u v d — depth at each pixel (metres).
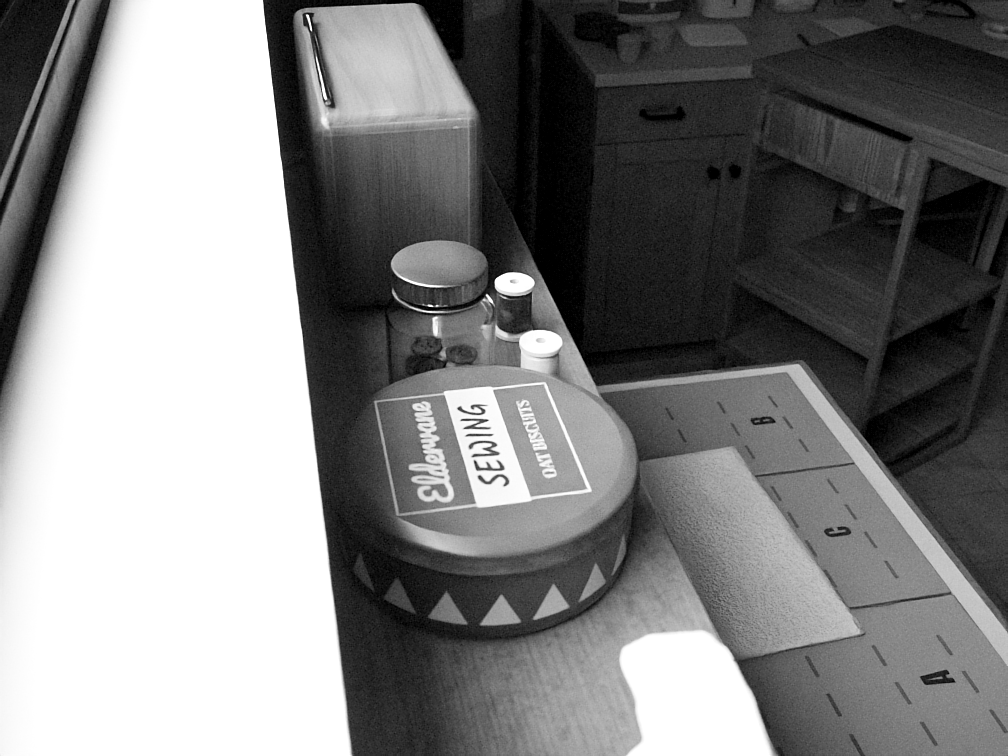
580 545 0.546
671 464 1.401
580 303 3.063
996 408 3.089
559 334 0.812
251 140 0.616
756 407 1.515
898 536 1.304
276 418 0.403
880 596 1.223
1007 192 3.156
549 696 0.538
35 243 0.513
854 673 1.132
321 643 0.315
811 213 3.027
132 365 0.430
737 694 0.281
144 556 0.343
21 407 0.406
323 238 0.787
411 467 0.577
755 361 2.815
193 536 0.350
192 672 0.305
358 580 0.586
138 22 0.791
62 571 0.337
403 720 0.526
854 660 1.147
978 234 3.200
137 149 0.603
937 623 1.191
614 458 0.587
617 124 2.749
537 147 3.368
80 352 0.437
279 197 0.556
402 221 0.783
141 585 0.332
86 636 0.315
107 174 0.576
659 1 2.963
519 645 0.565
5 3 0.710
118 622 0.320
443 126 0.750
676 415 1.497
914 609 1.207
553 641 0.568
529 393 0.635
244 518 0.358
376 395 0.634
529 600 0.552
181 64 0.718
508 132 2.754
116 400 0.410
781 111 2.469
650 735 0.297
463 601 0.549
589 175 2.836
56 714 0.293
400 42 0.865
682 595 0.596
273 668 0.307
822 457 1.426
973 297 2.648
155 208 0.543
